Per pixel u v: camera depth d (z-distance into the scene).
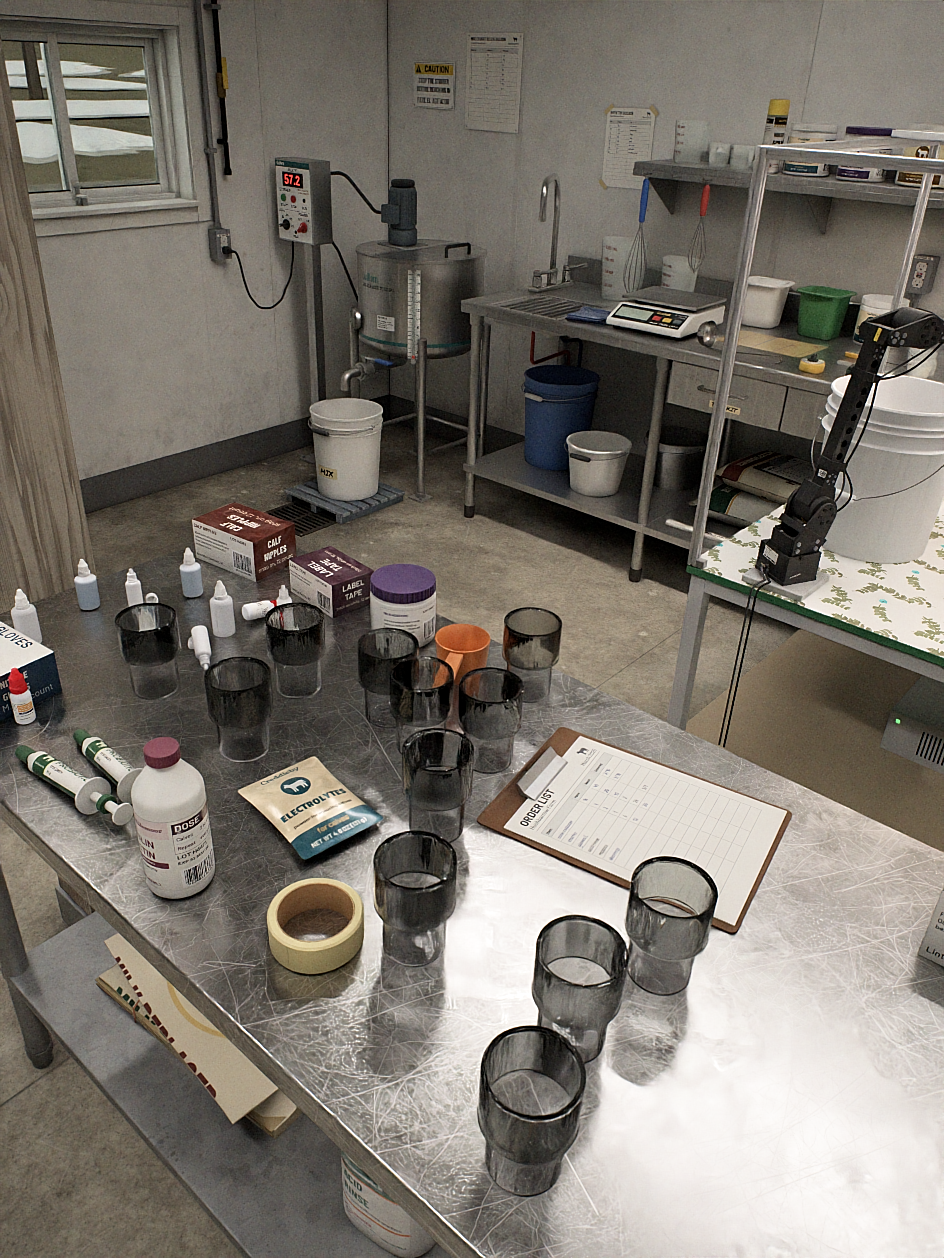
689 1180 0.775
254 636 1.484
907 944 0.996
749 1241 0.736
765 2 3.245
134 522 3.969
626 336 3.266
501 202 4.231
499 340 4.513
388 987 0.928
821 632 1.999
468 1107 0.823
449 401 4.864
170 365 4.078
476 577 3.645
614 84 3.698
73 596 1.573
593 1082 0.848
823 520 1.993
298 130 4.142
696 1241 0.735
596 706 1.351
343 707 1.328
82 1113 1.749
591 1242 0.732
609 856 1.087
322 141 4.253
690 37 3.448
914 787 2.278
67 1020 1.618
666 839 1.115
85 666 1.395
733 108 3.438
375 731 1.283
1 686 1.257
